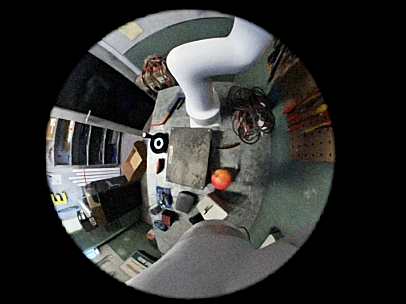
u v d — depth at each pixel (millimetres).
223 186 245
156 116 403
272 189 208
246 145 286
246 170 284
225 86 305
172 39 244
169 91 388
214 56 67
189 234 50
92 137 1097
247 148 285
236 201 289
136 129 1193
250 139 279
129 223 1160
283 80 86
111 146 1692
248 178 280
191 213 341
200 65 84
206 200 258
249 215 264
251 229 241
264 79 190
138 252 592
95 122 519
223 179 242
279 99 150
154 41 233
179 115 366
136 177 1334
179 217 358
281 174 174
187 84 130
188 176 278
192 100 193
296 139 105
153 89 592
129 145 1618
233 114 269
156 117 403
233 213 288
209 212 231
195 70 95
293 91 70
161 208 383
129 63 393
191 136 280
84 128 789
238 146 296
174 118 372
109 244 466
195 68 90
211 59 72
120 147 1747
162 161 384
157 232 404
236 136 298
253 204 264
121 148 1729
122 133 1740
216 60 73
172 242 372
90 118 441
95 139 1188
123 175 1557
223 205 227
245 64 66
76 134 665
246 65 68
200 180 269
